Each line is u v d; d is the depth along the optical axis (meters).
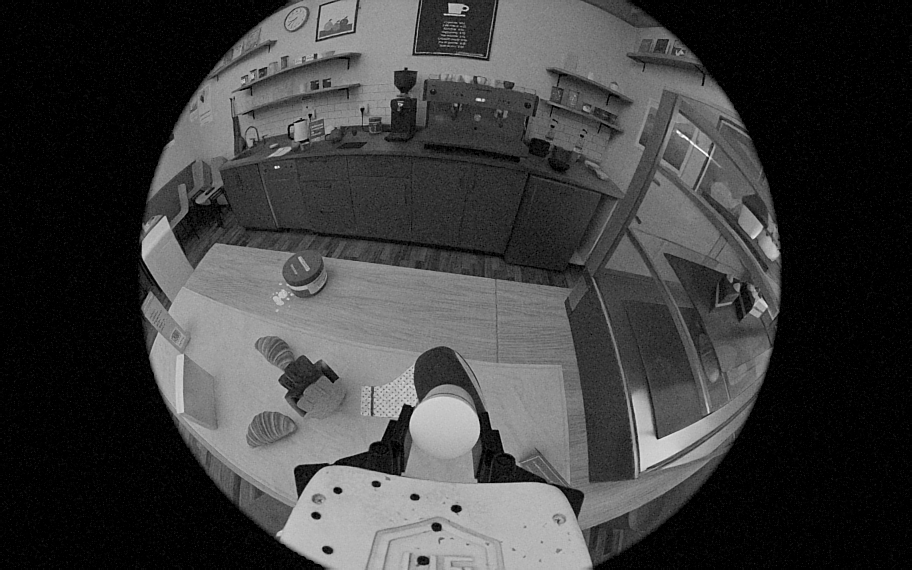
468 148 1.602
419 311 0.590
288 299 0.550
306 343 0.478
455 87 1.197
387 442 0.107
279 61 1.157
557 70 1.213
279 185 1.639
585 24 0.951
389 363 0.485
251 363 0.403
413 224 1.901
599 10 0.787
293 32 0.953
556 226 1.762
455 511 0.052
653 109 1.025
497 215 1.791
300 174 1.560
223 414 0.289
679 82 0.674
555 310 0.639
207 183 1.900
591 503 0.279
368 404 0.409
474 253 2.173
